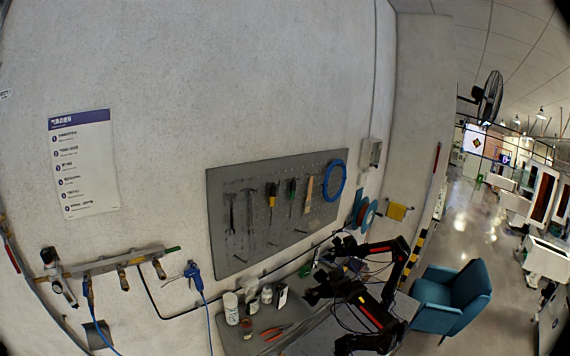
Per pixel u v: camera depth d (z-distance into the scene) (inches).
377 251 37.90
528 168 97.70
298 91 35.21
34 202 11.46
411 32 58.10
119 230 20.44
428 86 59.82
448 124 57.25
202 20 20.53
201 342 34.68
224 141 28.27
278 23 28.09
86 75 13.64
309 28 32.66
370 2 45.01
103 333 17.31
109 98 16.44
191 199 26.97
